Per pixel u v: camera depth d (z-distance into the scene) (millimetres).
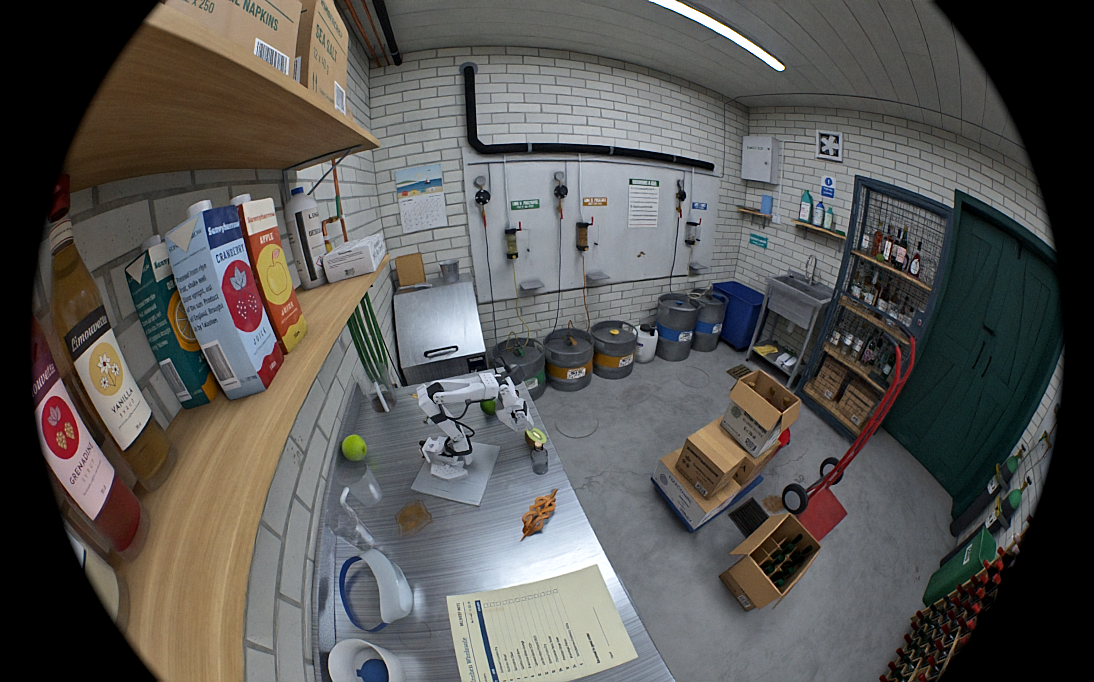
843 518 963
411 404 878
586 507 1425
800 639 505
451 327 1631
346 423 722
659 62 1409
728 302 2568
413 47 1049
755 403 1063
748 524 1175
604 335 2393
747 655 560
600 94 1602
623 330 2478
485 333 2256
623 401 2155
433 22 832
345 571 385
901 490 872
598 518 1360
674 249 2420
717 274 2774
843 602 541
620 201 2051
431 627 333
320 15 157
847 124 1043
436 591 400
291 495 391
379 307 1413
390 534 497
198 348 182
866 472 1148
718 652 626
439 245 1824
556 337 2443
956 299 632
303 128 280
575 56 1401
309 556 358
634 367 2523
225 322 171
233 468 131
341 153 543
